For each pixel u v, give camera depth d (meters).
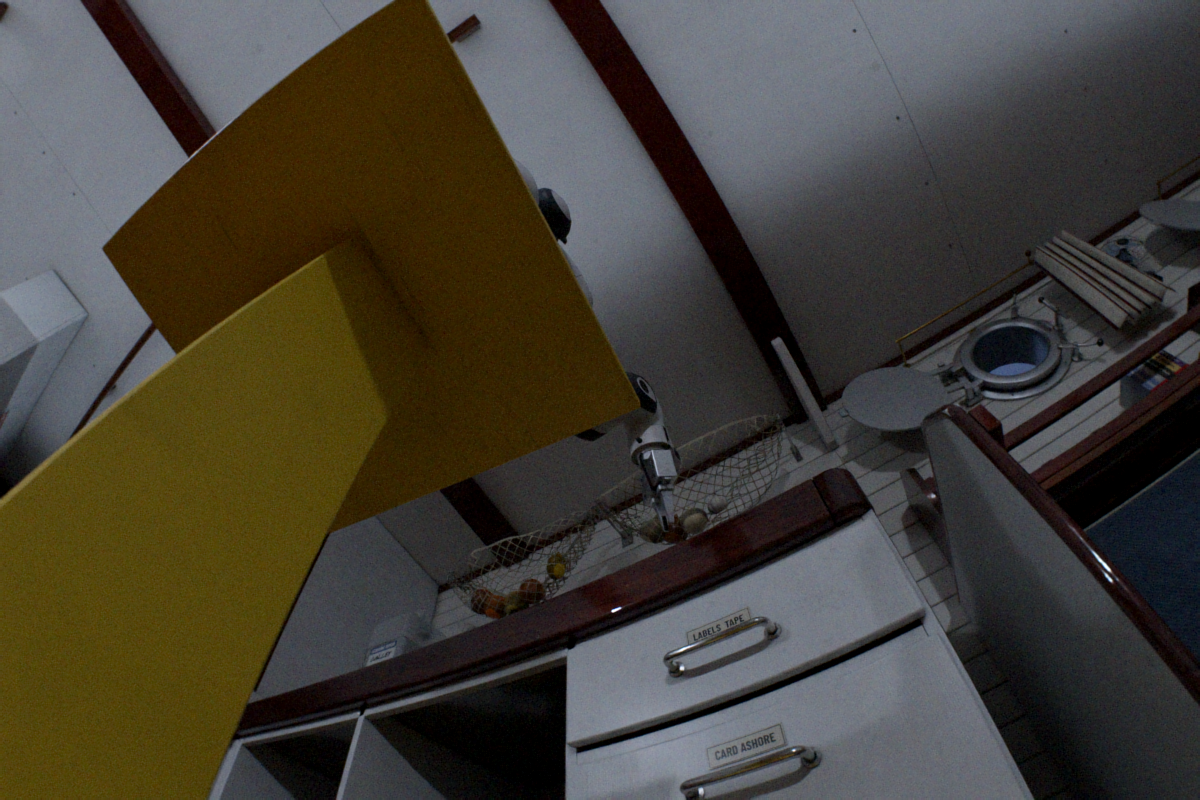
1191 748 0.235
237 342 0.200
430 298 0.363
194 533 0.148
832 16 1.218
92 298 1.565
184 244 0.327
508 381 0.399
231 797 0.863
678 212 1.471
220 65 1.243
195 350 0.176
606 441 1.761
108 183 1.372
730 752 0.478
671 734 0.551
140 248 0.324
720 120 1.361
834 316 1.564
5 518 0.089
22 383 1.468
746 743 0.477
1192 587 0.577
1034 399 1.161
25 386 1.518
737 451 1.711
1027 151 1.316
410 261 0.348
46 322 1.403
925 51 1.235
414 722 0.912
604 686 0.634
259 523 0.177
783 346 1.516
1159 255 1.162
